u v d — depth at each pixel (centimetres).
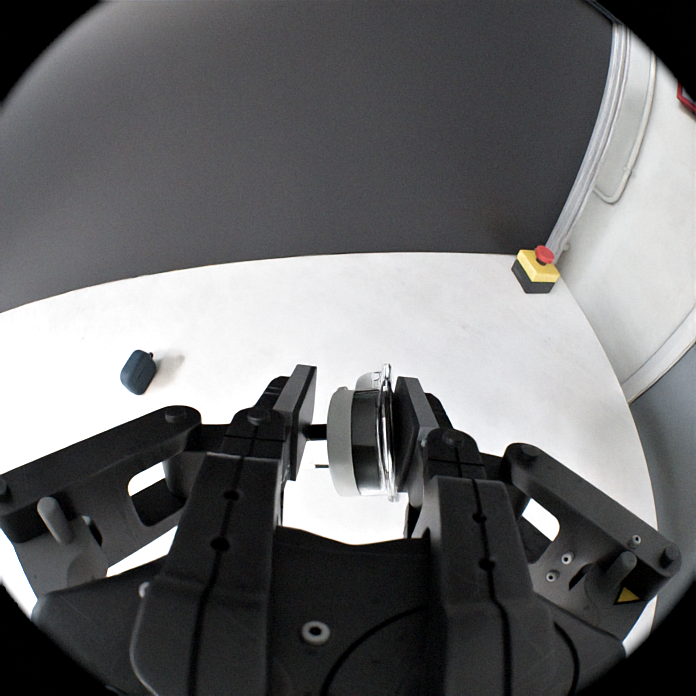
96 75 18.6
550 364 44.4
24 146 19.9
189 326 45.1
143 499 5.7
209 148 35.7
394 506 32.2
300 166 41.1
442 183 45.8
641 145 36.7
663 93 18.3
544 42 21.8
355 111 34.8
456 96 33.0
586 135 35.2
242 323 45.9
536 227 54.2
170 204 41.4
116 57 17.9
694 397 34.2
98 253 44.3
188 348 42.8
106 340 42.6
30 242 35.5
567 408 39.8
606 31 12.9
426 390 41.1
